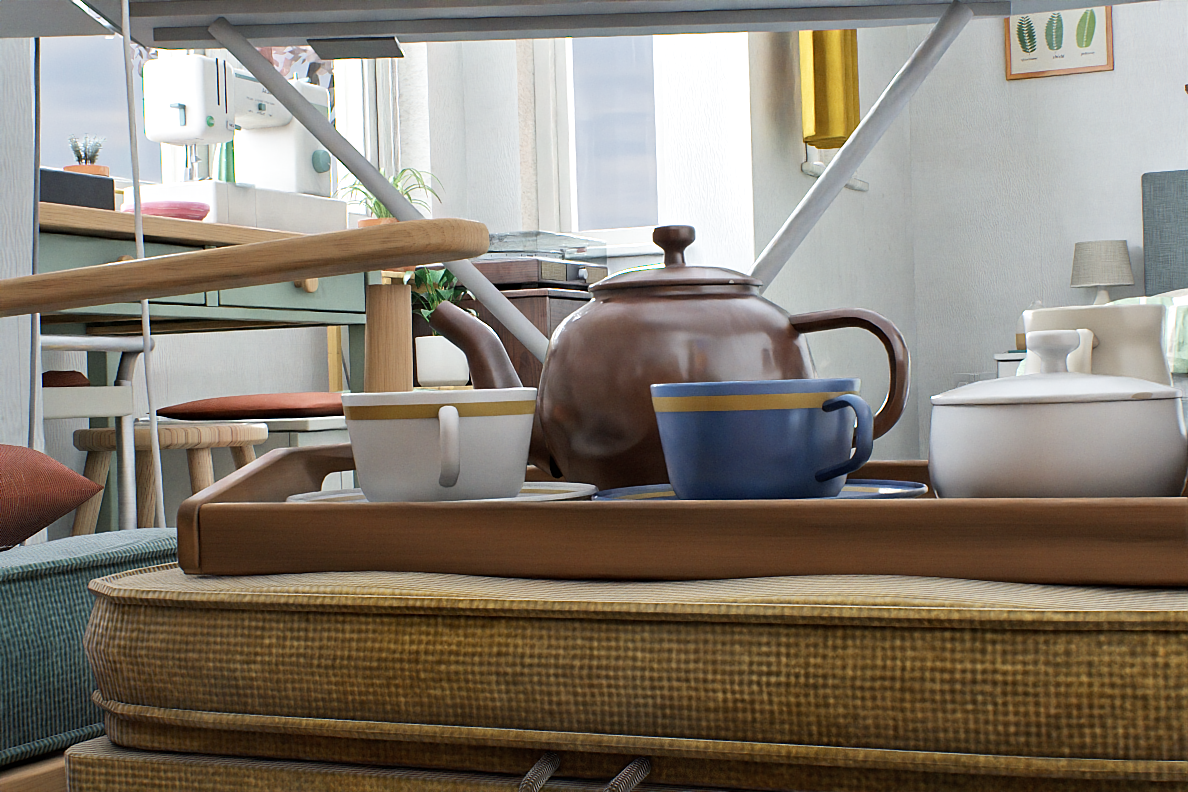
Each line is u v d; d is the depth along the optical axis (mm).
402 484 759
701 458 709
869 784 601
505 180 4673
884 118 1707
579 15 1768
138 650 712
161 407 3499
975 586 608
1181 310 3708
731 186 4420
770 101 4550
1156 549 600
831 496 722
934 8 1770
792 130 4720
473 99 4706
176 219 2423
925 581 618
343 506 717
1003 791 582
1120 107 5677
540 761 638
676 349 818
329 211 2931
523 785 621
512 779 657
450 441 730
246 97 2788
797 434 701
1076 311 803
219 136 2715
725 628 609
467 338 917
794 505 647
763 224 4471
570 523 680
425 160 4541
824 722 594
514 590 664
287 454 812
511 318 1675
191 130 2677
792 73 4734
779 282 4580
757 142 4443
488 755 659
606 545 675
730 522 656
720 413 701
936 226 5923
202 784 704
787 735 600
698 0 1656
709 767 624
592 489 777
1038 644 567
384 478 763
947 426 663
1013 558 618
